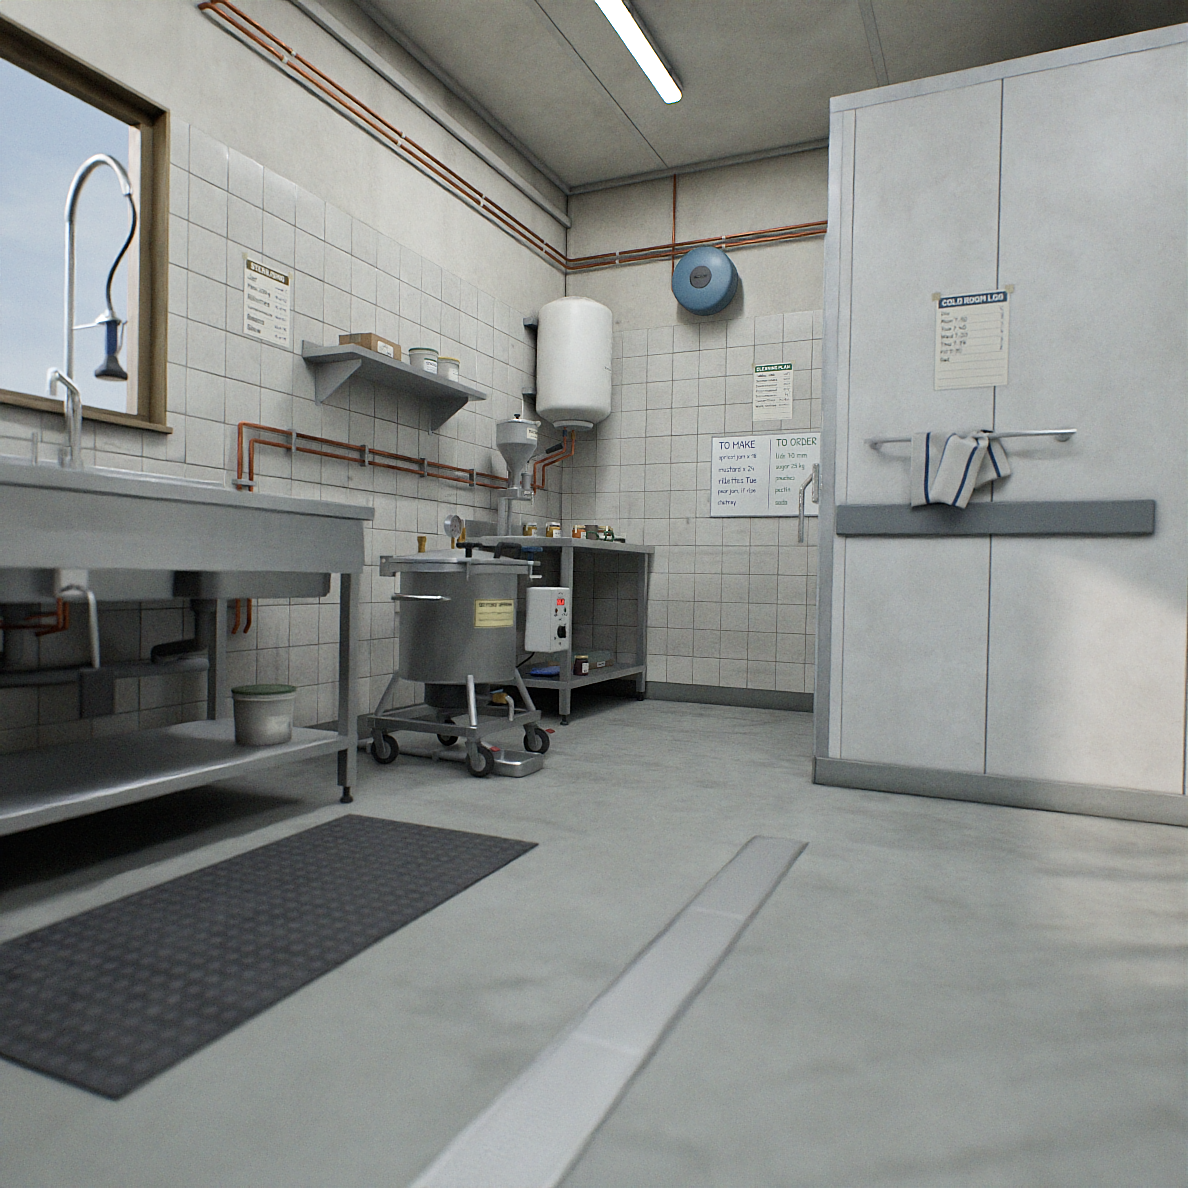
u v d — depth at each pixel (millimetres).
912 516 2797
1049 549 2652
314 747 2441
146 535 1927
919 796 2796
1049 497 2651
